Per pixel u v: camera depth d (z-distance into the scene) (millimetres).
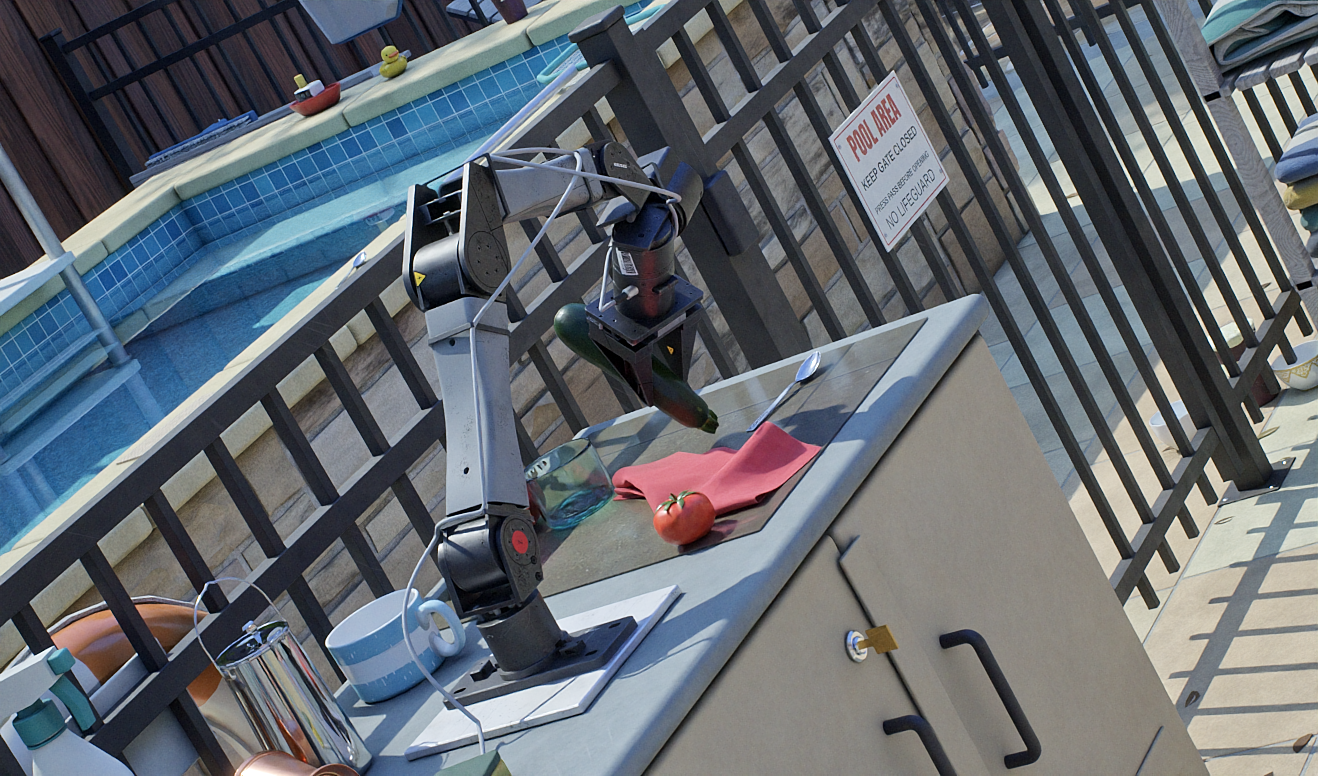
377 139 7554
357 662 2957
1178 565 4723
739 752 2675
